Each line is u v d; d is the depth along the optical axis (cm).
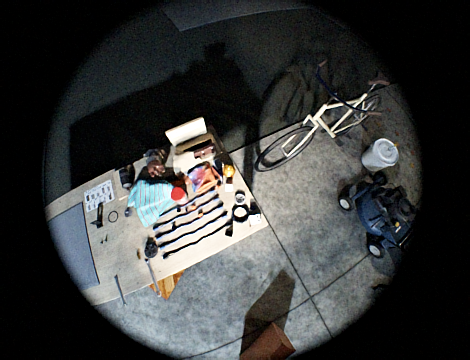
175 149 108.0
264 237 163.3
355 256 153.1
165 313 138.4
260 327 133.3
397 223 126.0
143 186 93.6
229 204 95.8
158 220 93.0
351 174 186.3
